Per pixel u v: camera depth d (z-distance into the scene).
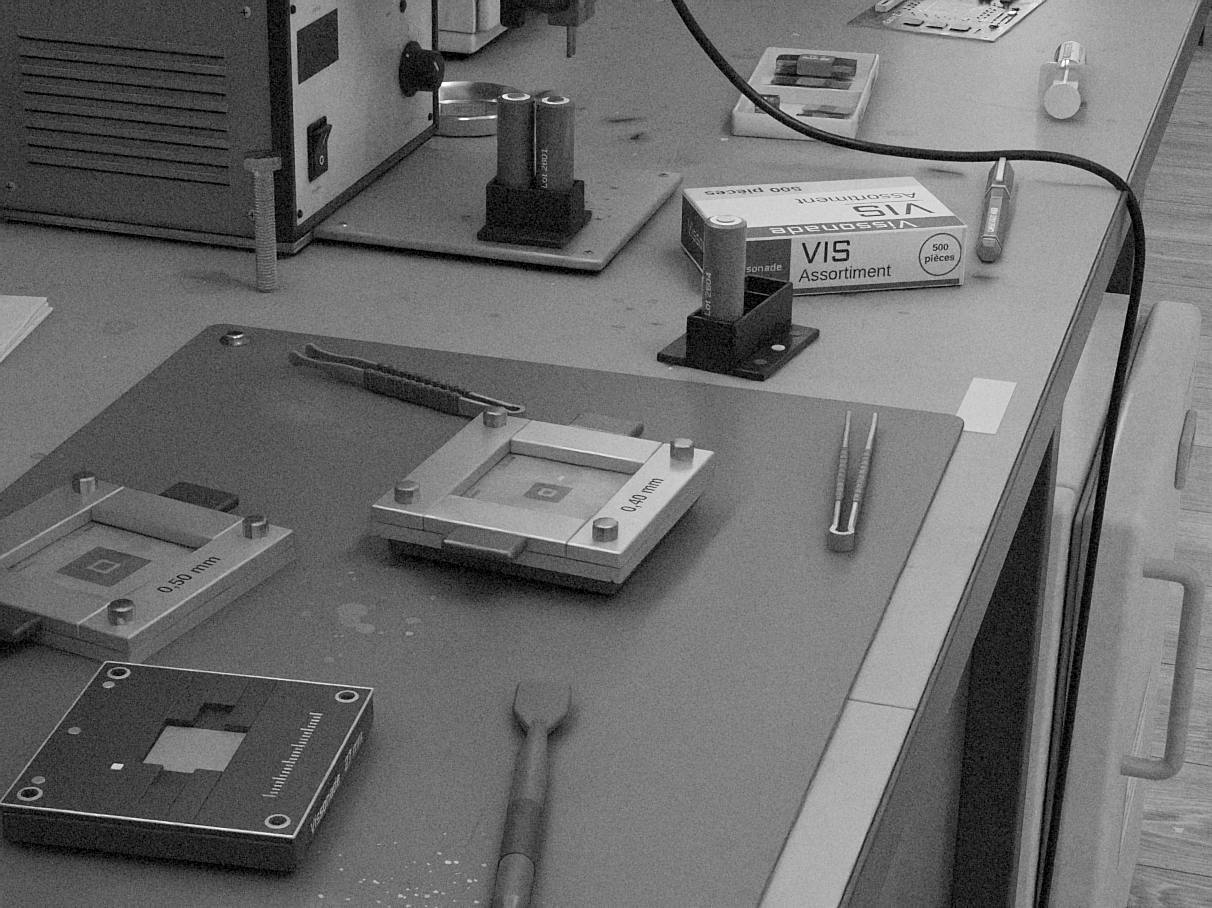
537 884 0.744
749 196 1.249
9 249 1.253
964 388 1.107
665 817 0.778
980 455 1.040
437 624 0.892
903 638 0.893
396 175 1.340
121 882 0.741
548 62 1.591
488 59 1.596
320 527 0.963
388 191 1.315
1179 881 2.205
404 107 1.362
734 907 0.734
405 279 1.223
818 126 1.439
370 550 0.946
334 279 1.221
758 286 1.164
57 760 0.773
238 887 0.740
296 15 1.208
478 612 0.901
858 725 0.836
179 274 1.224
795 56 1.565
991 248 1.254
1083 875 1.739
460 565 0.935
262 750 0.780
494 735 0.822
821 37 1.659
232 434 1.043
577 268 1.227
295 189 1.230
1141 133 1.469
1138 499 1.657
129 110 1.238
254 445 1.033
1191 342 1.932
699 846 0.764
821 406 1.080
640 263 1.249
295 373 1.105
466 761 0.807
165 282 1.213
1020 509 1.052
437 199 1.304
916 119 1.488
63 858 0.752
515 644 0.880
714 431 1.054
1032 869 1.751
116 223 1.269
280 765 0.772
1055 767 1.728
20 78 1.249
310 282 1.217
